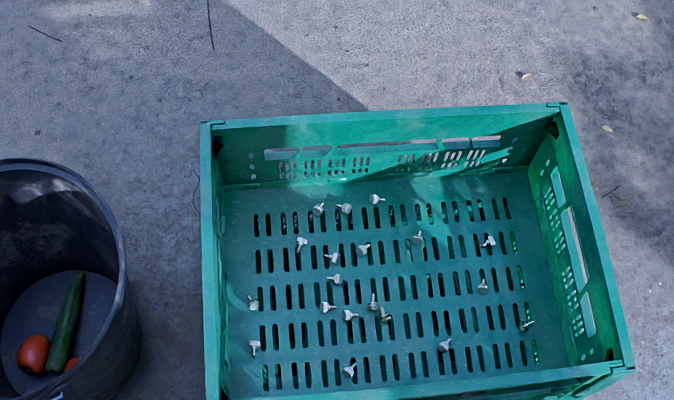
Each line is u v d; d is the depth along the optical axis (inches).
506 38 46.07
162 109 42.58
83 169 40.61
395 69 44.51
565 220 30.62
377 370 30.07
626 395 36.00
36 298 36.97
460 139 42.49
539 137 31.61
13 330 36.12
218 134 28.93
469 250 32.65
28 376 35.09
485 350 30.61
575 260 29.80
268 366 29.96
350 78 44.10
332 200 33.49
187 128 42.09
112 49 44.47
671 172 42.15
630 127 43.46
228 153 30.38
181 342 36.47
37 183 30.65
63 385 25.53
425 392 24.30
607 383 26.52
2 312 35.97
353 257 38.34
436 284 31.87
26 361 33.84
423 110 29.35
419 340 30.71
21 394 34.65
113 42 44.72
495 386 24.47
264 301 31.22
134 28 45.27
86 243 34.75
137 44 44.70
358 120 29.02
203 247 26.34
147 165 40.90
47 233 34.37
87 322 36.55
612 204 41.00
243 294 31.32
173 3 46.29
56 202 31.87
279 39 45.21
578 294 29.09
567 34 46.56
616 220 40.55
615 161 42.32
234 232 32.59
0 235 33.04
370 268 32.09
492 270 38.31
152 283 37.80
